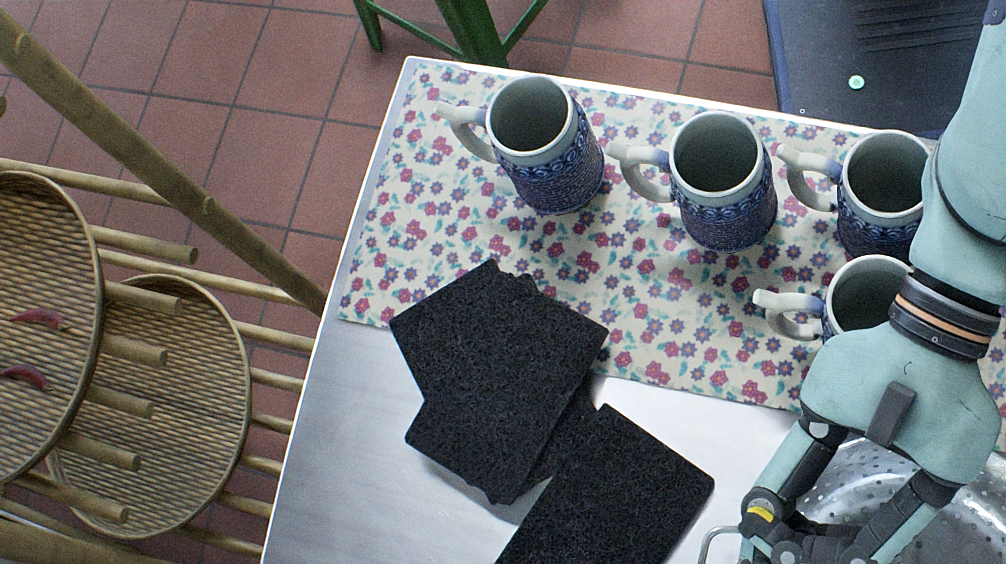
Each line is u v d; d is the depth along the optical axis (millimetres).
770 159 1004
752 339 1068
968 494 1037
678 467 1024
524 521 1002
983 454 702
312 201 1954
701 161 1050
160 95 2010
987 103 668
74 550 968
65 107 871
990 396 712
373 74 2017
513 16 2047
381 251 1086
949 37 1748
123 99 2009
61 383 1066
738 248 1058
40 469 1819
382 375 1058
